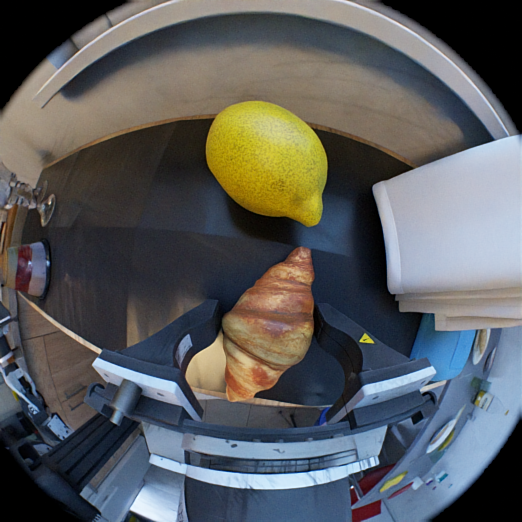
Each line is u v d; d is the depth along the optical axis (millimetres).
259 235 141
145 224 143
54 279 150
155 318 144
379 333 137
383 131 121
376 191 117
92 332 146
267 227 142
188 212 145
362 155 141
